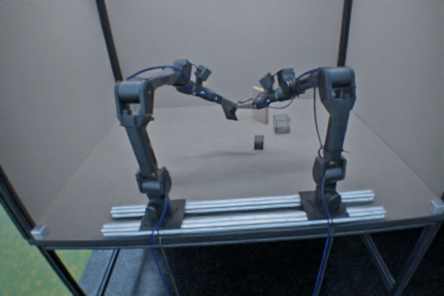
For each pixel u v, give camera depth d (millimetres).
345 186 980
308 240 1695
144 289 1448
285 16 1501
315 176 789
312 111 1597
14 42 787
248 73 1675
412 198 899
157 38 1537
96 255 1657
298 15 1500
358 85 1474
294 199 890
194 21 1497
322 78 658
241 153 1220
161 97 1736
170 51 1582
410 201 887
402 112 1086
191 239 824
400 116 1103
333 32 1556
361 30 1371
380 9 1161
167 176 774
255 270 1530
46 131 965
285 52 1614
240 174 1079
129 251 1682
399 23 1034
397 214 840
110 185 1058
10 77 777
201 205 888
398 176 1012
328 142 716
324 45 1597
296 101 1753
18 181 804
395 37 1076
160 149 1290
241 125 1478
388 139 1211
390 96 1166
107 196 998
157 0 1424
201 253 1651
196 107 1750
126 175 1113
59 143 1046
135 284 1476
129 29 1499
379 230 859
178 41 1553
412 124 1024
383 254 1557
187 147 1294
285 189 984
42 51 941
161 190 756
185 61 935
